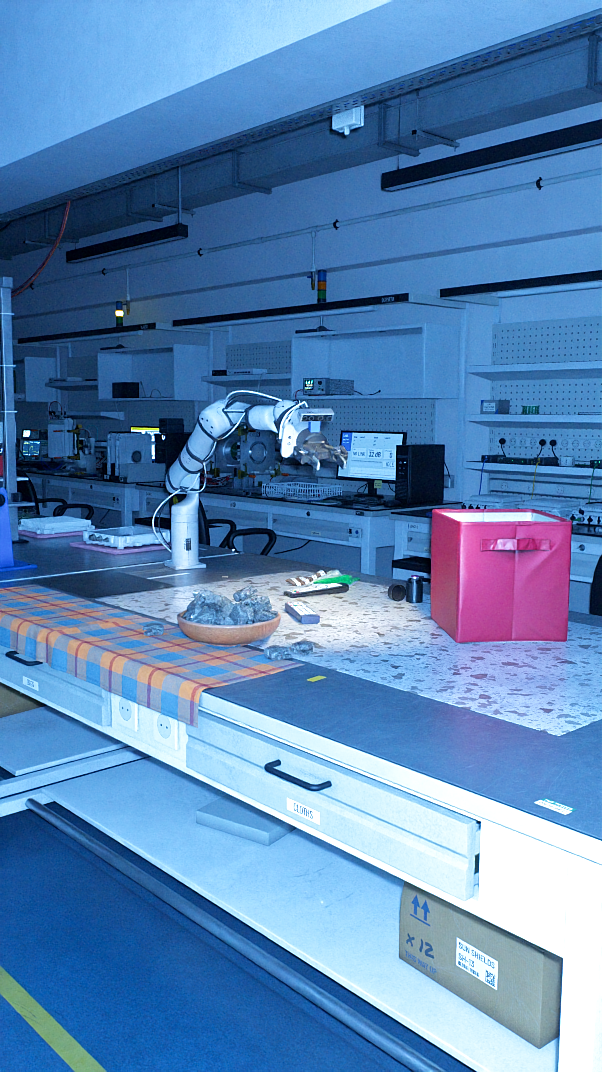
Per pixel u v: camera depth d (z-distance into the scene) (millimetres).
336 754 1519
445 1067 1994
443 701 1726
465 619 2150
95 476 7690
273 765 1642
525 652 2087
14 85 3540
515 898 1319
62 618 2394
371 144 5410
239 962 2370
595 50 4331
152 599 2645
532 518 2406
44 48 3353
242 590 2202
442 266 5767
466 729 1578
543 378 5195
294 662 1989
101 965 2352
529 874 1298
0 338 3684
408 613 2486
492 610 2156
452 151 5460
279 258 6637
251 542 7217
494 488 5481
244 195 6863
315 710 1673
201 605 2199
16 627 2347
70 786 2996
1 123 3642
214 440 2824
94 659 2068
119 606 2547
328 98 2843
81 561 3317
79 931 2505
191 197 6763
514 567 2149
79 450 8036
